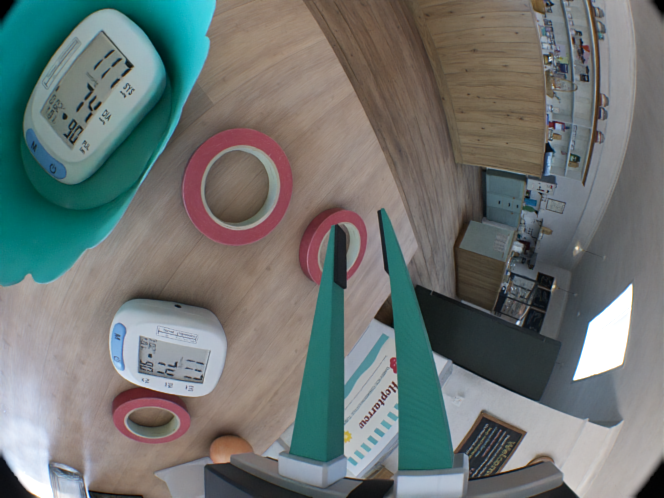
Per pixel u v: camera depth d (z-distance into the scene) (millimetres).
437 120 1988
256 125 212
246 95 193
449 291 3876
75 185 103
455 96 1836
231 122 193
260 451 351
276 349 311
